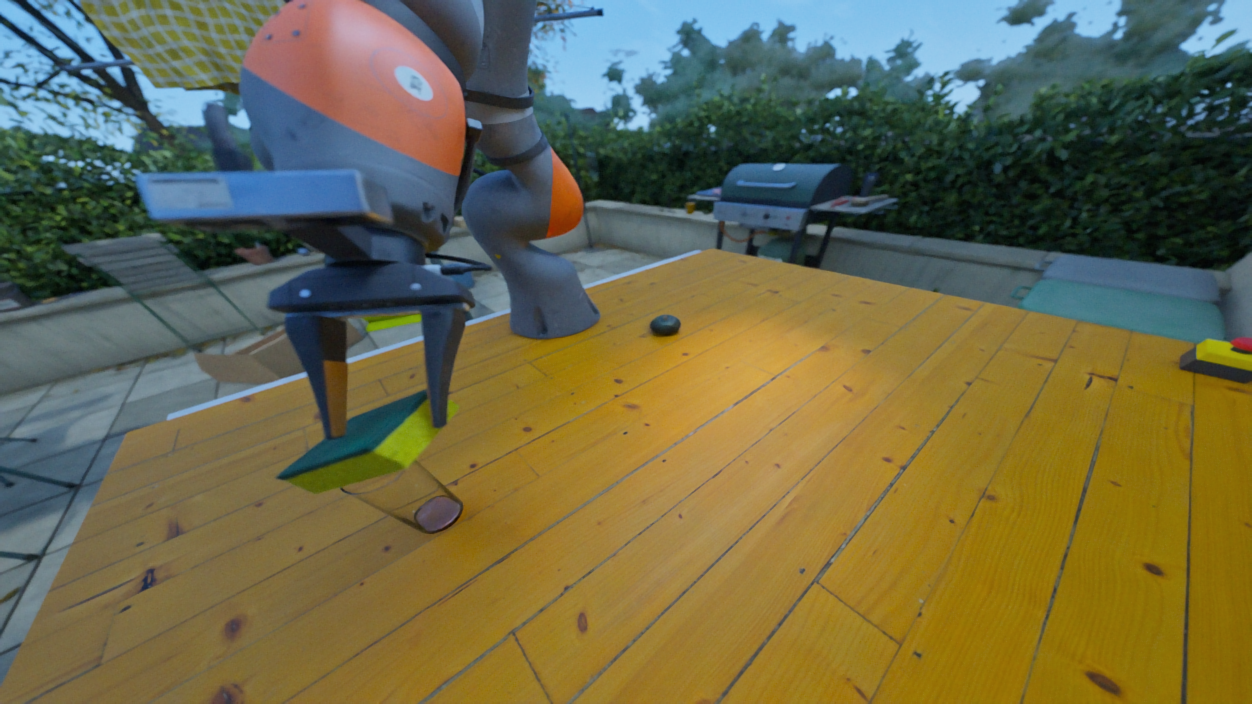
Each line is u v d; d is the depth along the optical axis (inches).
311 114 8.20
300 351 8.83
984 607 13.53
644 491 18.82
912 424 21.73
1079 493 17.24
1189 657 11.98
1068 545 15.24
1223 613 12.94
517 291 31.72
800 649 12.79
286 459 22.41
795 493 18.18
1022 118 73.02
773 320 34.30
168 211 6.15
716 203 85.67
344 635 14.02
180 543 17.87
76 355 87.69
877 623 13.31
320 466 8.52
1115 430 20.39
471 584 15.36
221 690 12.79
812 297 38.24
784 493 18.21
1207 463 18.21
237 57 31.95
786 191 74.29
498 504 18.68
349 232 7.99
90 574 16.78
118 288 89.44
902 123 83.86
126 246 81.70
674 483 19.13
